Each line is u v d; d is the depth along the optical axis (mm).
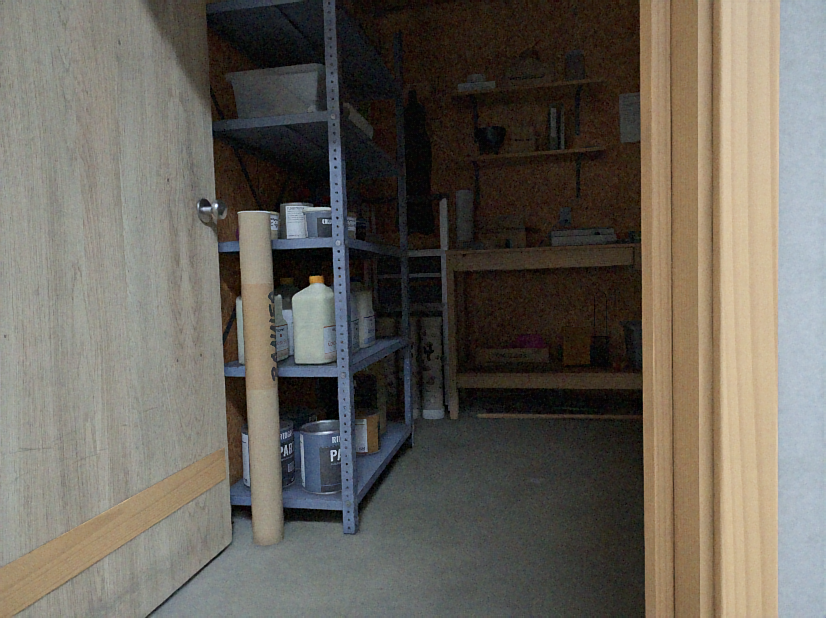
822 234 270
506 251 2855
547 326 3423
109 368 1159
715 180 271
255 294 1566
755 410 268
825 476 276
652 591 351
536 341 3094
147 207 1282
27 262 978
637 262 2748
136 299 1241
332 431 1714
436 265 3469
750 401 268
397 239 3572
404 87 3488
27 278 977
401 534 1646
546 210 3384
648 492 356
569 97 3307
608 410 3082
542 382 2887
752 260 265
